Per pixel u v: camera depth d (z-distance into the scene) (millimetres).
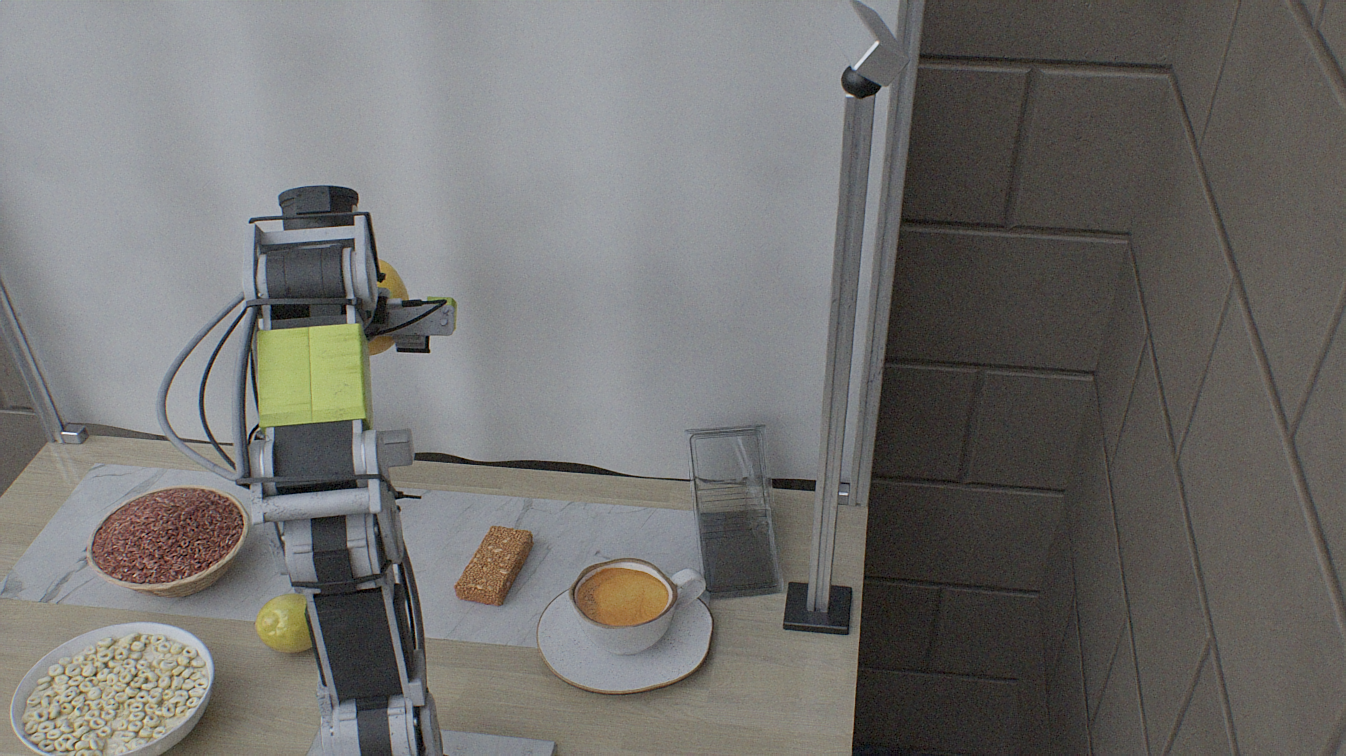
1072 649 1516
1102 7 1261
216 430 1536
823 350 1359
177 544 1304
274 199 1309
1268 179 934
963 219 1434
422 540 1408
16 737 1209
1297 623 789
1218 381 1013
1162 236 1256
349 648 985
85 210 1353
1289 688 792
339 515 911
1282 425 852
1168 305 1204
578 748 1192
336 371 907
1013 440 1629
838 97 1170
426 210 1299
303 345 914
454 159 1256
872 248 1268
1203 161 1126
